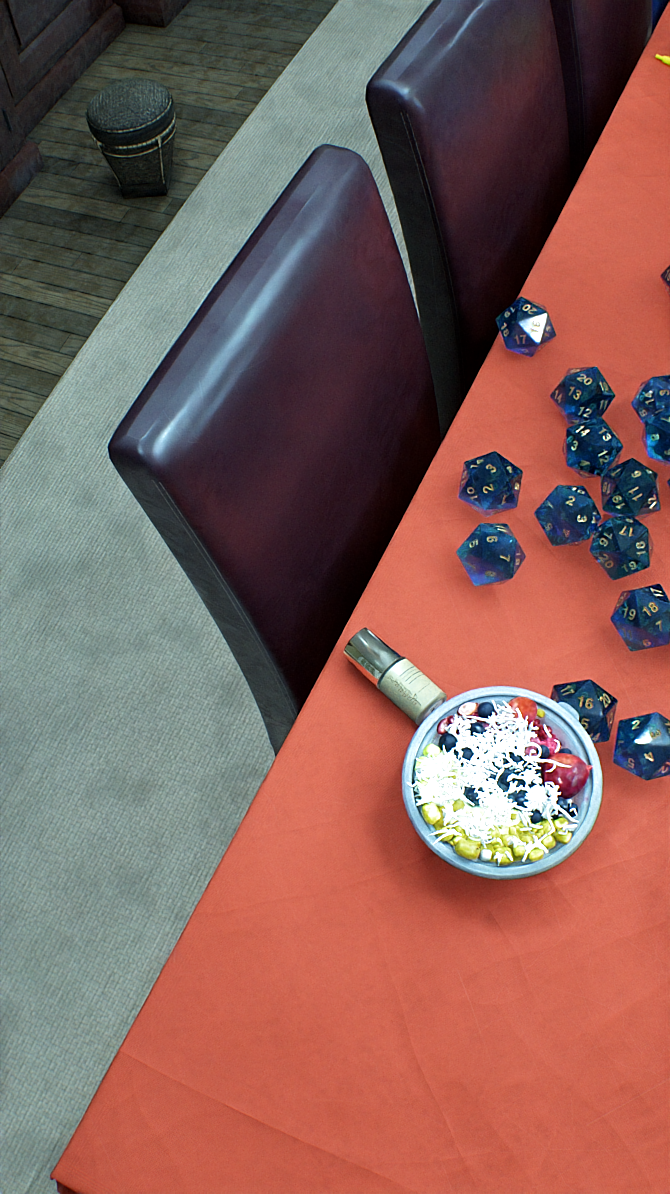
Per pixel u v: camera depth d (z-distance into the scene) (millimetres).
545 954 831
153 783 1728
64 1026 1550
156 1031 827
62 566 1940
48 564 1945
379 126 1067
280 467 951
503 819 824
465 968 832
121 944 1605
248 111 2540
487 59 1117
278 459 945
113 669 1832
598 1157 750
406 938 848
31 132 2588
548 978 822
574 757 838
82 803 1721
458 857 815
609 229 1203
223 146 2480
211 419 858
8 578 1938
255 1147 778
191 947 858
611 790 891
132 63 2696
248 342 882
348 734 937
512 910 851
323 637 1129
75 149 2531
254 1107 793
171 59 2687
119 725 1782
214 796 1709
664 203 1220
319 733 939
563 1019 805
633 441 1058
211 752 1745
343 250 964
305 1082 800
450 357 1342
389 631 981
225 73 2631
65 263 2330
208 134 2508
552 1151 757
